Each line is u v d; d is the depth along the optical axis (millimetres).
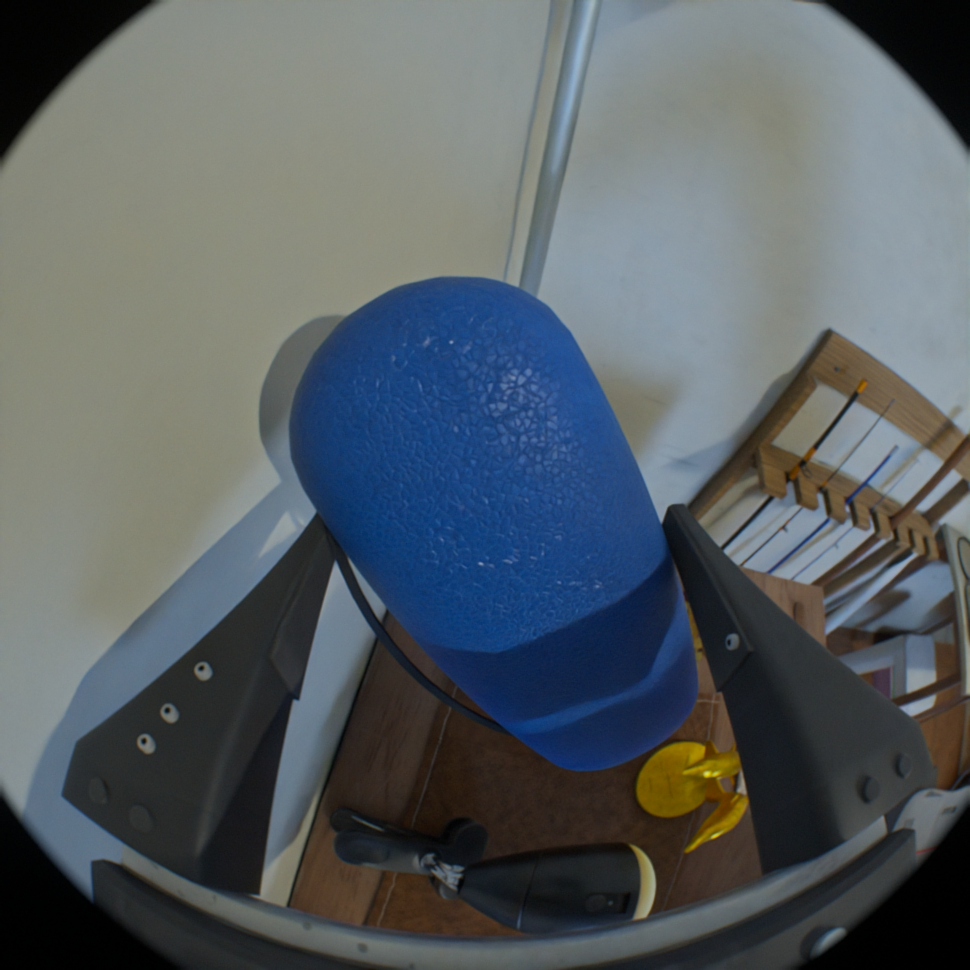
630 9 234
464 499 68
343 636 226
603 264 557
